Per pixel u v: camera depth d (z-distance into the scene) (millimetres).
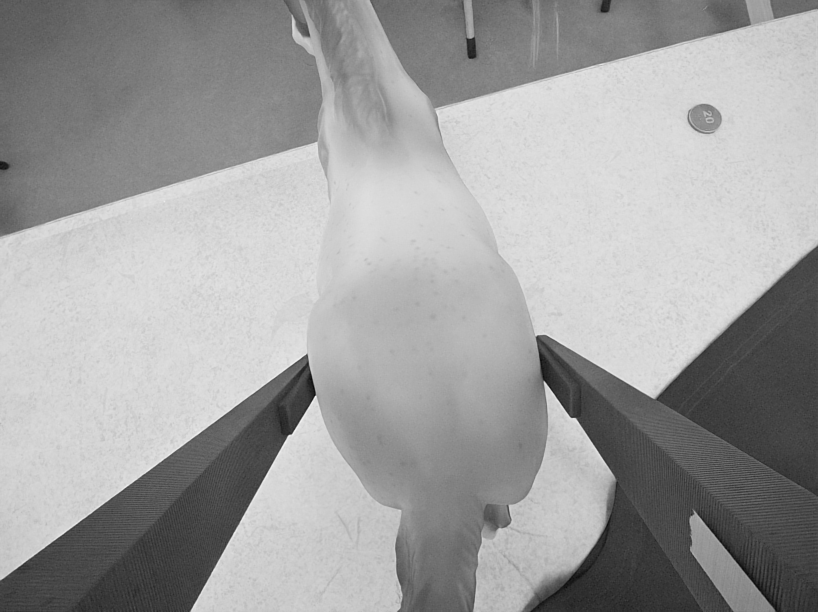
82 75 1240
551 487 245
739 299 260
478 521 82
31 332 286
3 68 1269
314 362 90
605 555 230
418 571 80
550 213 279
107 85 1225
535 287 270
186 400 269
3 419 275
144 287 287
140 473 262
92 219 301
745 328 253
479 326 83
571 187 282
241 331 276
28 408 275
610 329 261
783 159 277
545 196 282
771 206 270
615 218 276
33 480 265
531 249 275
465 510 79
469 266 89
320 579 242
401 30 1195
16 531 259
